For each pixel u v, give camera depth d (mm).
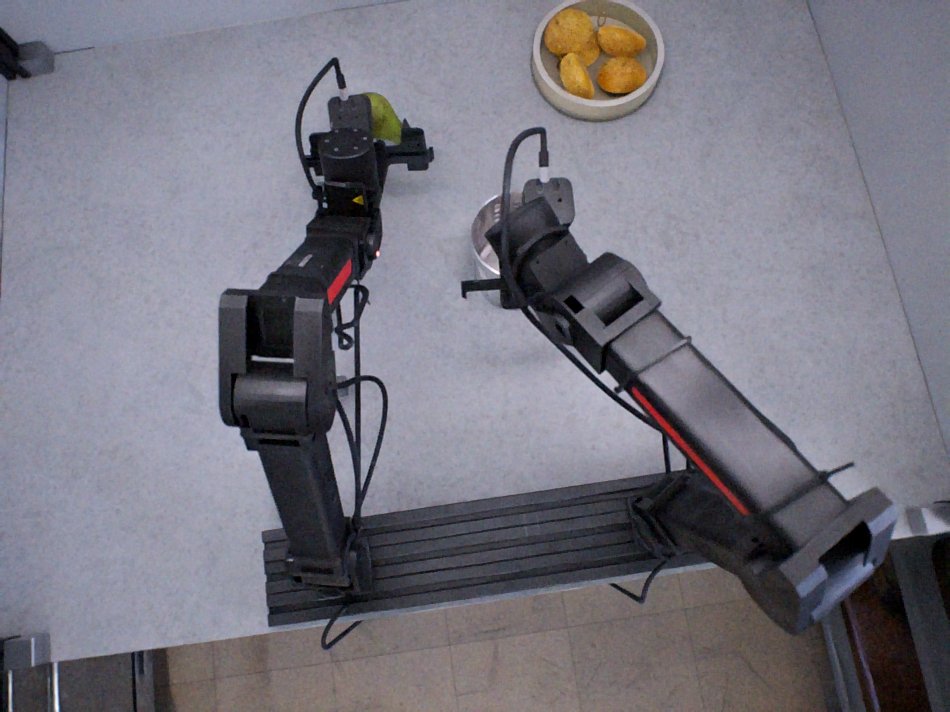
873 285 959
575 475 908
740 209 991
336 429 932
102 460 930
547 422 926
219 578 889
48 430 942
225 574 890
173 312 978
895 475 896
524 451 918
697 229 986
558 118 1034
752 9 1071
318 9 1084
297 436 554
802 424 916
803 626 459
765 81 1040
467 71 1058
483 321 962
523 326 959
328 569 718
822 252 972
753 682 1648
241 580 888
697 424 457
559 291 513
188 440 934
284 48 1078
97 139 1049
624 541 848
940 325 880
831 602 460
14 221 1020
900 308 950
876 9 910
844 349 938
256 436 556
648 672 1661
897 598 1508
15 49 1047
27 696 1117
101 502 917
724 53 1054
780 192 996
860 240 975
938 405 906
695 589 1703
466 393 938
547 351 949
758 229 983
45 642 866
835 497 425
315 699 1667
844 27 987
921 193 879
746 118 1026
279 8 1070
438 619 1704
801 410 920
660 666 1663
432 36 1075
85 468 928
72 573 896
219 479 920
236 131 1045
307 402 542
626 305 504
